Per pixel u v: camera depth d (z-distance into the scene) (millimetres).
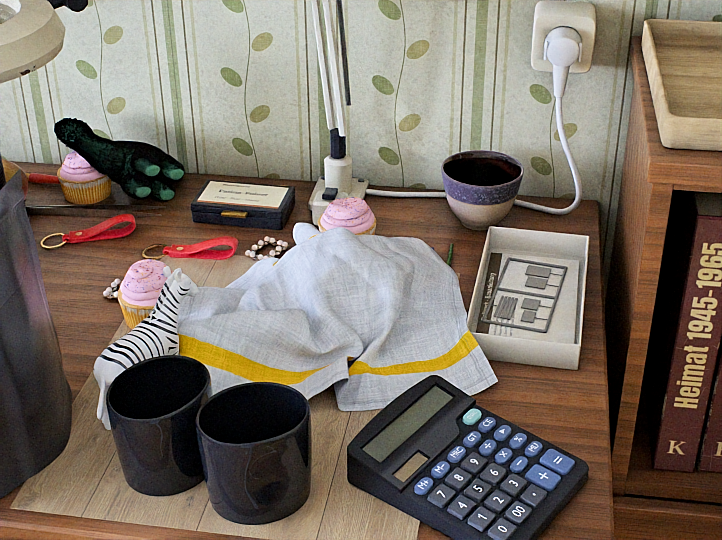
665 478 1117
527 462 859
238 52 1246
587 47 1131
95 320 1065
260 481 810
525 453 870
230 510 822
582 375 983
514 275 1118
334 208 1144
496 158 1221
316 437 914
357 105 1256
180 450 838
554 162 1253
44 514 840
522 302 1076
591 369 991
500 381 977
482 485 834
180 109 1296
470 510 814
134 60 1272
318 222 1162
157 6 1232
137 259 1162
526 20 1172
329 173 1242
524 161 1259
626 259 1112
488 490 831
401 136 1268
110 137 1332
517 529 804
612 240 1294
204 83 1273
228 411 849
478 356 976
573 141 1236
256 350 965
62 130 1259
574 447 901
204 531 823
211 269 1142
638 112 1024
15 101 1327
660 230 960
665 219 954
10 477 860
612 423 1121
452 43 1199
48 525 830
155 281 1029
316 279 1021
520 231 1153
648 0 1139
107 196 1282
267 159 1312
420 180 1294
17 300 835
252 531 823
